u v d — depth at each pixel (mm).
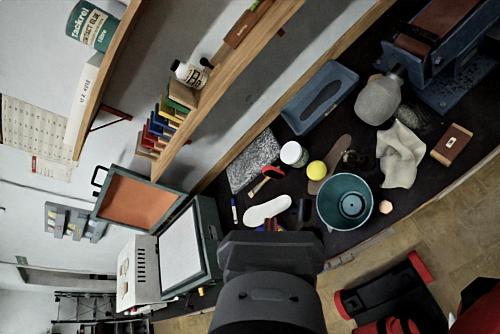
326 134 722
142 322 2890
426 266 866
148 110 765
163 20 544
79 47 508
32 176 784
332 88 751
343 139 661
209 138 977
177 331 2298
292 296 117
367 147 593
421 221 989
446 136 410
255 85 827
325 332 102
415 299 766
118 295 1182
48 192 886
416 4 557
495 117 338
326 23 688
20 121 582
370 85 473
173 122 646
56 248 1357
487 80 363
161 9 518
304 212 655
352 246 534
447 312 717
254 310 104
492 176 757
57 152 747
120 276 1241
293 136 837
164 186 902
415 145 473
